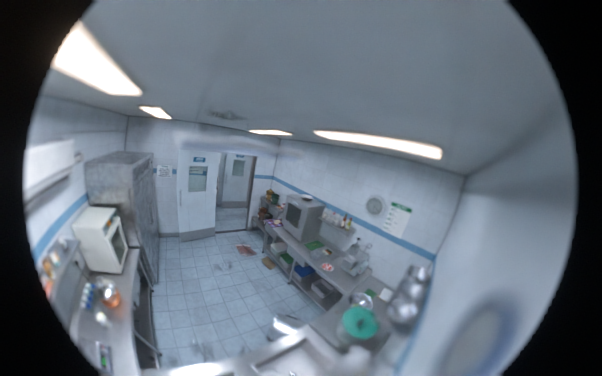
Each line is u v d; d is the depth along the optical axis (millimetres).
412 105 407
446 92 242
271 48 300
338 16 160
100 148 847
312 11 158
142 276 1216
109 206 866
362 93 468
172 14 109
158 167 2232
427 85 263
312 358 843
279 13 170
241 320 1533
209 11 140
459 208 1061
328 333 990
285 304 2029
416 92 321
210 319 1363
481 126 260
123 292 564
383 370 292
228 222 4150
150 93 619
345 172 2404
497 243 214
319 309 2022
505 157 265
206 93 728
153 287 1348
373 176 2041
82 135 430
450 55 129
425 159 1249
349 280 1802
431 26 96
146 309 865
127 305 488
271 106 924
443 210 1294
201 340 994
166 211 2526
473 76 130
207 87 624
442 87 234
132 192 1079
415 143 805
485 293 154
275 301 2049
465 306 217
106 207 834
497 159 351
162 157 2245
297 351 917
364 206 2131
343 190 2423
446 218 1255
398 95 386
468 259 412
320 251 2418
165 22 123
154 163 2159
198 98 837
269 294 2169
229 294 1926
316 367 752
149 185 1762
